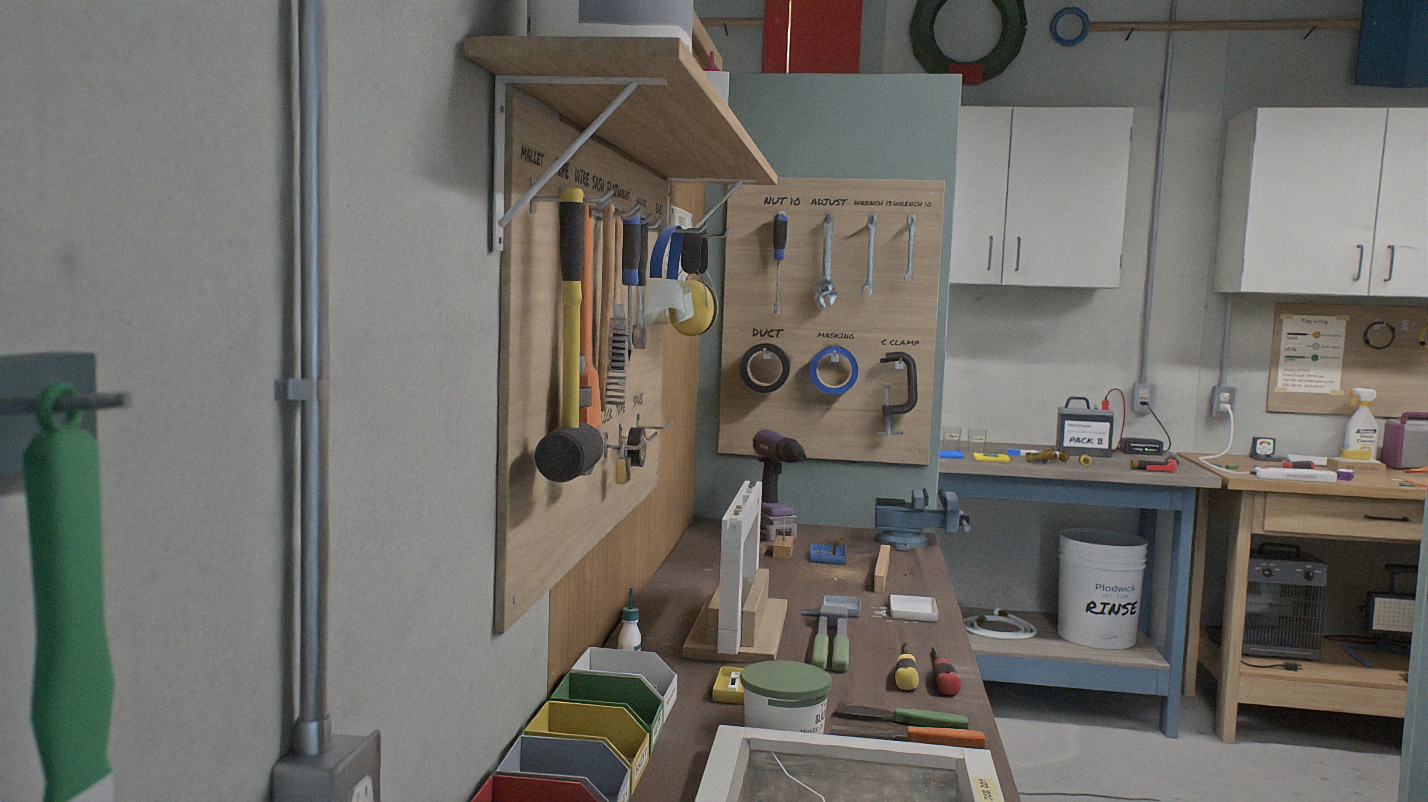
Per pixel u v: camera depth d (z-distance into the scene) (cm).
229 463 68.1
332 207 79.6
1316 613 390.4
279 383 73.2
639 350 187.9
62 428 46.9
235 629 69.8
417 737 100.7
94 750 49.0
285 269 73.6
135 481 59.4
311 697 76.6
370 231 85.9
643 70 105.5
